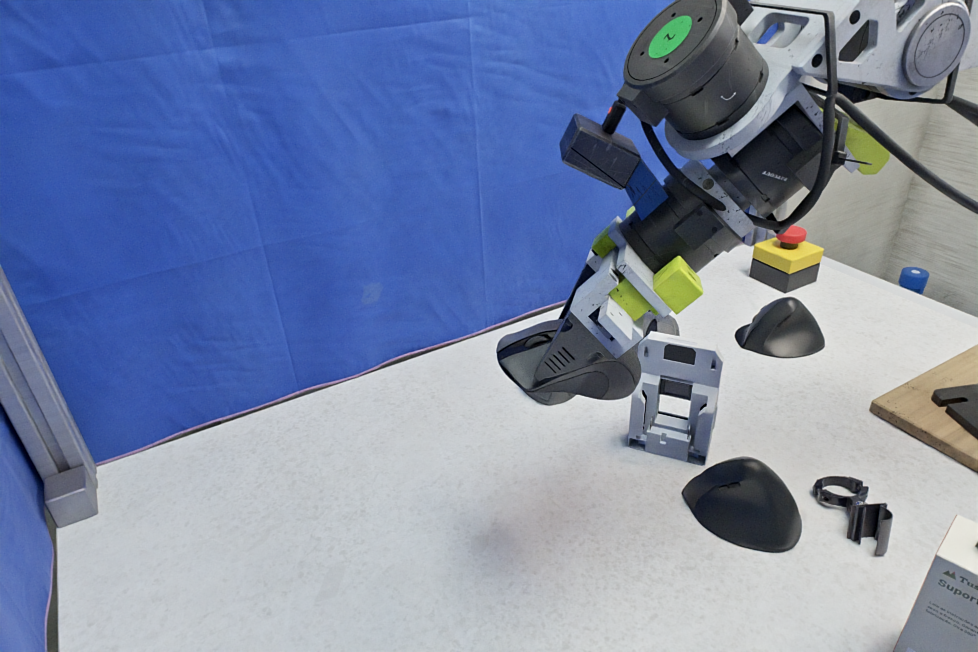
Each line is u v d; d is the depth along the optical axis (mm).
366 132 718
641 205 413
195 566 601
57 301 634
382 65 695
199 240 677
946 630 440
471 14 718
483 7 722
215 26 606
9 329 587
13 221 589
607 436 723
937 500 624
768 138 379
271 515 649
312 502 661
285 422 771
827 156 354
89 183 609
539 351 465
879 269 1959
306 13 635
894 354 826
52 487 646
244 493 676
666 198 411
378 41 682
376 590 570
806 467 669
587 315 385
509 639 525
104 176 613
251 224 700
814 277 985
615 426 736
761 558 579
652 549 592
